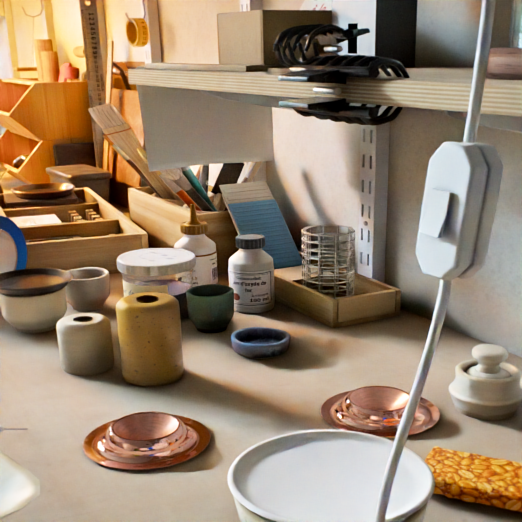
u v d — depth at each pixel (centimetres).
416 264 81.9
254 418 59.9
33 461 54.1
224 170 104.5
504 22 65.6
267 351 70.5
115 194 144.6
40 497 49.7
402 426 34.7
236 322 80.9
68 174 134.9
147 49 126.2
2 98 170.3
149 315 63.4
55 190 125.8
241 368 69.3
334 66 48.8
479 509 47.7
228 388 65.2
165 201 102.5
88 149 152.0
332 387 65.1
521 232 68.7
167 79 72.6
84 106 150.9
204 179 104.1
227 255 97.6
